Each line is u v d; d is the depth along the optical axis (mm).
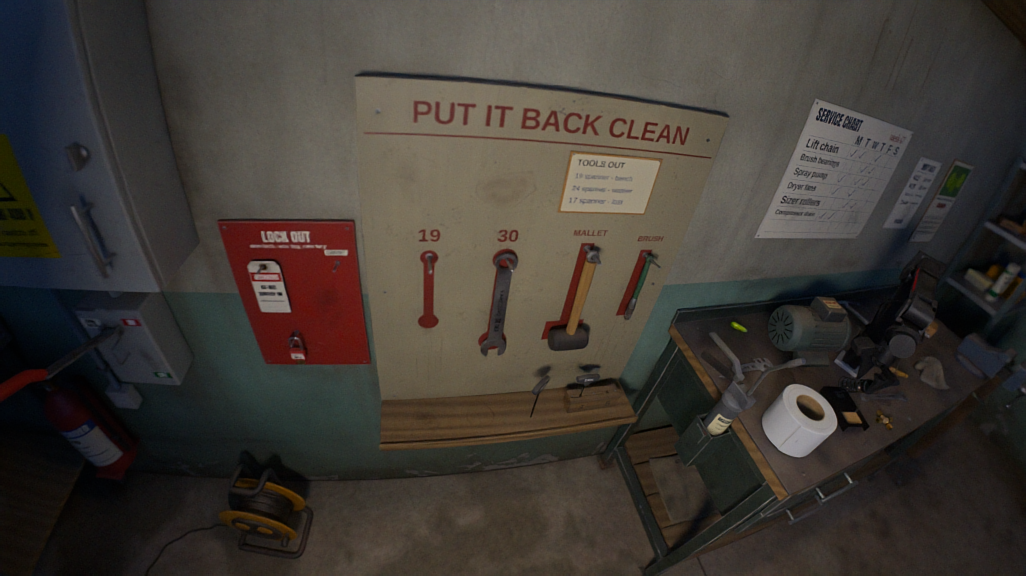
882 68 792
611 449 1523
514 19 623
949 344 1151
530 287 918
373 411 1153
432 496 1396
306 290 834
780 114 821
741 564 1195
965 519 1203
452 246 813
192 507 1146
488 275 874
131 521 1025
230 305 836
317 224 751
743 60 730
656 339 1210
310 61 597
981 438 1628
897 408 871
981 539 1095
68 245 491
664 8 648
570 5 624
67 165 427
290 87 613
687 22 669
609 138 739
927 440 1389
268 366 969
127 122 478
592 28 652
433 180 723
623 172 784
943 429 1328
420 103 638
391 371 999
